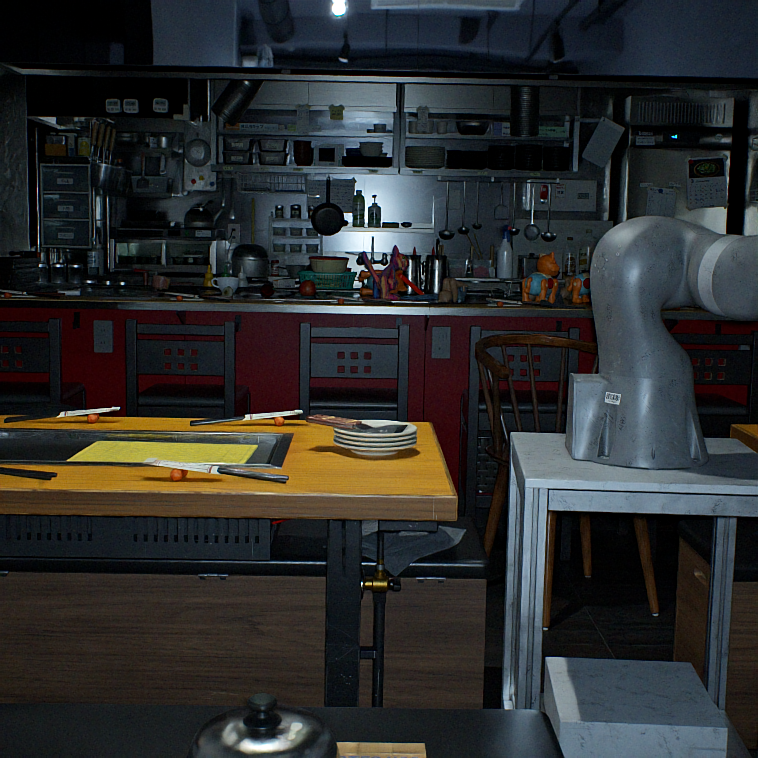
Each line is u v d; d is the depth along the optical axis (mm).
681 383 2020
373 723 1586
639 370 2009
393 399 3914
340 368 4250
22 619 2416
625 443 2010
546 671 2301
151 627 2422
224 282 4641
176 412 3836
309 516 1795
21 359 3810
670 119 6715
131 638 2424
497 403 3370
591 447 2050
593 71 4080
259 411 4267
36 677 2433
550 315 4013
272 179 6969
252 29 4046
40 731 1539
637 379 2012
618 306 1996
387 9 4043
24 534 2003
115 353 4232
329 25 4048
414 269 4819
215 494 1789
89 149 6592
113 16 4034
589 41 4066
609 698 2126
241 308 3996
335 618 2155
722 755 2013
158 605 2415
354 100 6583
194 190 6972
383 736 1544
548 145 6964
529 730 1576
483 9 4047
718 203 6724
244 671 2437
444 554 2440
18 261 4259
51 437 2281
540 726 1592
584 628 3238
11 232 5010
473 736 1549
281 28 4047
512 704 2363
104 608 2415
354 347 3817
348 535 2134
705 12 4058
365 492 1806
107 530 2004
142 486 1818
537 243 6979
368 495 1793
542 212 7017
